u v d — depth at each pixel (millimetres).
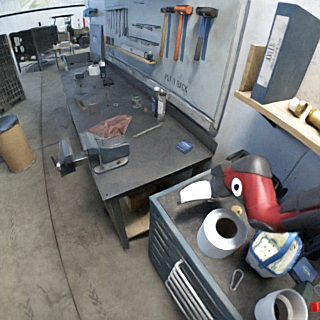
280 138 729
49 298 1107
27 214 1634
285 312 398
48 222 1607
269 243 606
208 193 553
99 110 1398
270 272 439
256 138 855
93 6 2412
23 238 1439
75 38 7585
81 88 1811
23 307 1014
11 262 1252
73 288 1200
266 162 413
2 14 9084
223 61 835
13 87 3222
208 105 1058
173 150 1136
